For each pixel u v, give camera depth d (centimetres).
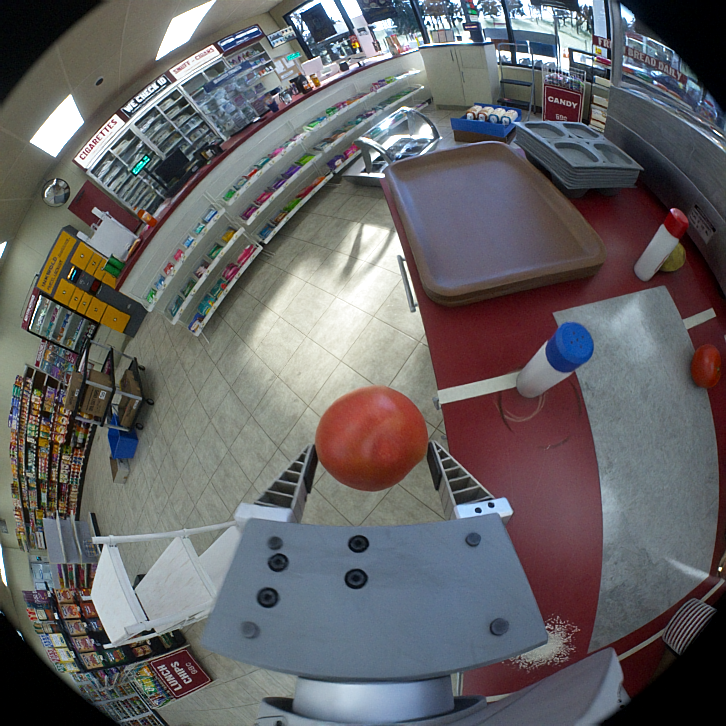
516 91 153.8
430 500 97.1
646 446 16.8
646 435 17.2
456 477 13.8
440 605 5.1
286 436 134.2
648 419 17.7
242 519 10.0
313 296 163.3
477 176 38.1
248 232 190.3
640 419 18.3
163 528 146.9
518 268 29.2
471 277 31.6
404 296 137.7
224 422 155.6
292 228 205.8
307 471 14.0
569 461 21.5
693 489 9.7
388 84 158.5
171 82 128.8
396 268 146.7
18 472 130.0
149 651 58.5
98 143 114.7
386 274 147.7
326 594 5.8
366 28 133.6
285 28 153.5
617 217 26.6
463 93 174.8
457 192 38.2
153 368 226.8
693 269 16.6
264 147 152.4
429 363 119.5
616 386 21.3
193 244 140.7
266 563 6.8
